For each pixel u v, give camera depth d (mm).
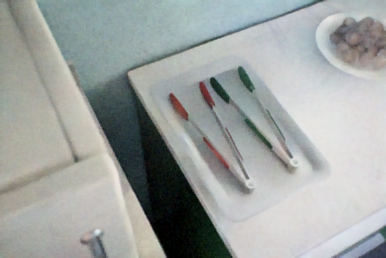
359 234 1022
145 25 746
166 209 1039
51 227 301
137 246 587
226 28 859
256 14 871
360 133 720
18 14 386
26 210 276
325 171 658
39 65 350
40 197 281
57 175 291
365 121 735
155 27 761
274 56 824
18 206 276
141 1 702
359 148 702
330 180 665
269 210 633
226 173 664
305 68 807
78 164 297
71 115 320
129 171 1098
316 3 944
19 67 347
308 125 728
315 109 749
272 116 732
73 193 285
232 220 607
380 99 765
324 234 613
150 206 1322
